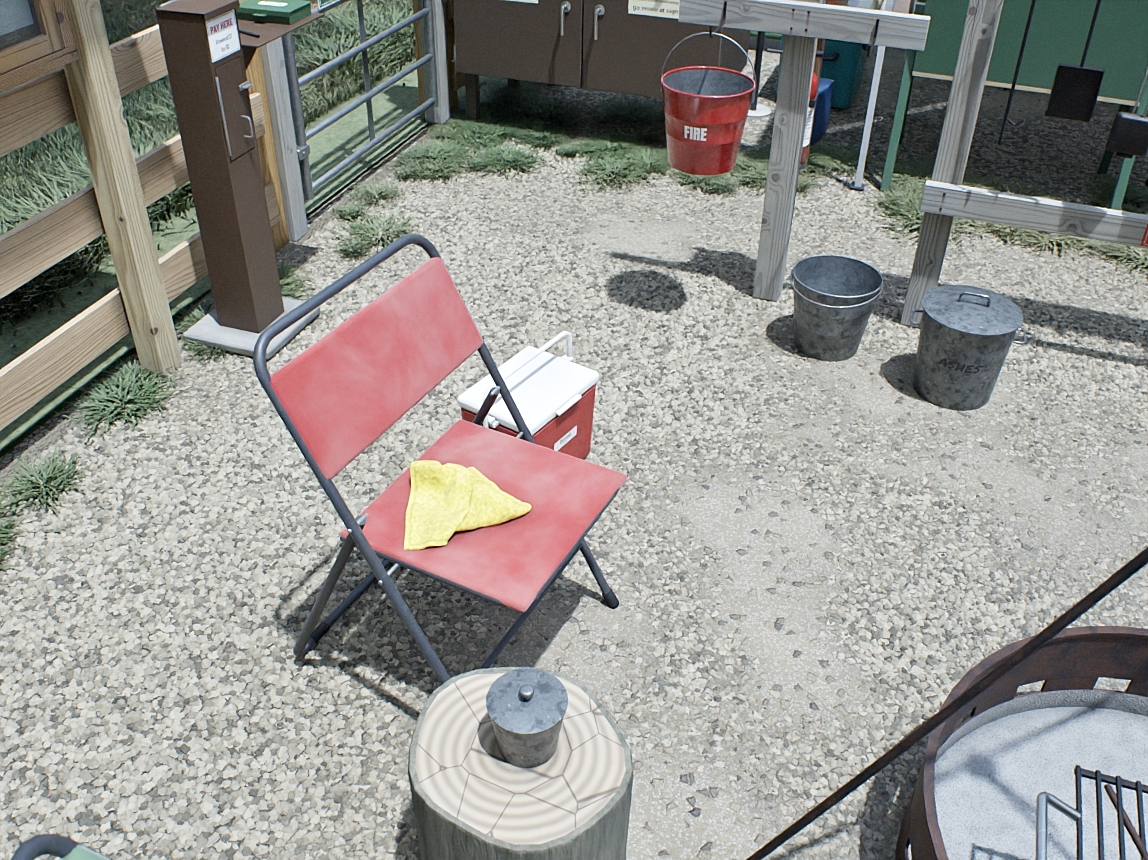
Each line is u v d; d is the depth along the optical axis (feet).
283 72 11.766
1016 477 9.232
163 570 8.166
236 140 9.751
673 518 8.751
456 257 12.513
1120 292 12.055
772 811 6.513
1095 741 6.795
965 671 7.455
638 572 8.237
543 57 14.858
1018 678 6.717
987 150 15.588
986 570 8.281
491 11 14.731
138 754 6.800
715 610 7.911
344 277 6.261
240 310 10.712
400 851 6.266
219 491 8.972
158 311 10.044
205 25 8.981
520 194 13.966
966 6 12.884
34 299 11.353
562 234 13.024
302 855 6.231
